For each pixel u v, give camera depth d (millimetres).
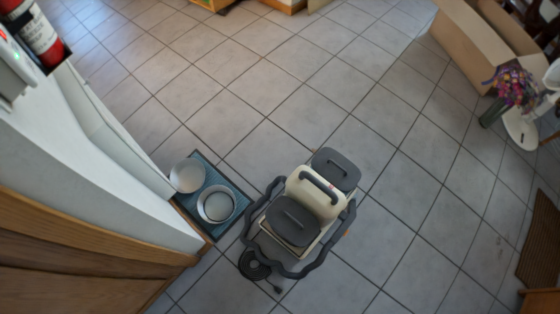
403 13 1796
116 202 412
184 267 966
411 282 994
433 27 1646
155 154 1226
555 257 979
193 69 1463
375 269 1023
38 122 267
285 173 1201
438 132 1319
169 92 1389
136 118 1315
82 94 586
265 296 974
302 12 1717
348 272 1020
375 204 1146
